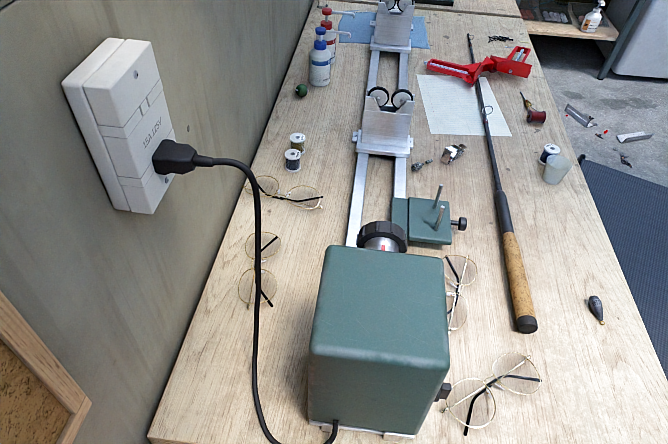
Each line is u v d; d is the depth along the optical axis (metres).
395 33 1.118
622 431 0.544
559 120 0.994
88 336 0.384
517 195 0.821
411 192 0.812
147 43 0.351
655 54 2.632
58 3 0.303
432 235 0.700
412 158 0.879
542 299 0.667
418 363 0.392
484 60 1.075
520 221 0.775
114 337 0.427
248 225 0.738
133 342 0.467
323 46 0.986
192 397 0.545
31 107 0.289
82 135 0.343
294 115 0.960
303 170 0.839
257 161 0.850
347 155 0.876
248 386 0.557
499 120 0.983
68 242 0.342
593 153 2.256
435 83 1.078
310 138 0.907
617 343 0.624
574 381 0.583
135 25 0.400
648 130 2.416
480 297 0.664
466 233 0.750
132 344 0.465
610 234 1.607
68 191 0.335
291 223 0.746
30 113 0.289
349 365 0.405
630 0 2.670
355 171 0.815
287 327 0.614
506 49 1.217
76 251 0.353
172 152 0.381
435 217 0.727
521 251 0.729
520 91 1.065
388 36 1.125
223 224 0.731
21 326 0.278
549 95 1.065
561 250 0.735
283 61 1.058
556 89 2.667
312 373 0.426
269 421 0.530
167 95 0.476
